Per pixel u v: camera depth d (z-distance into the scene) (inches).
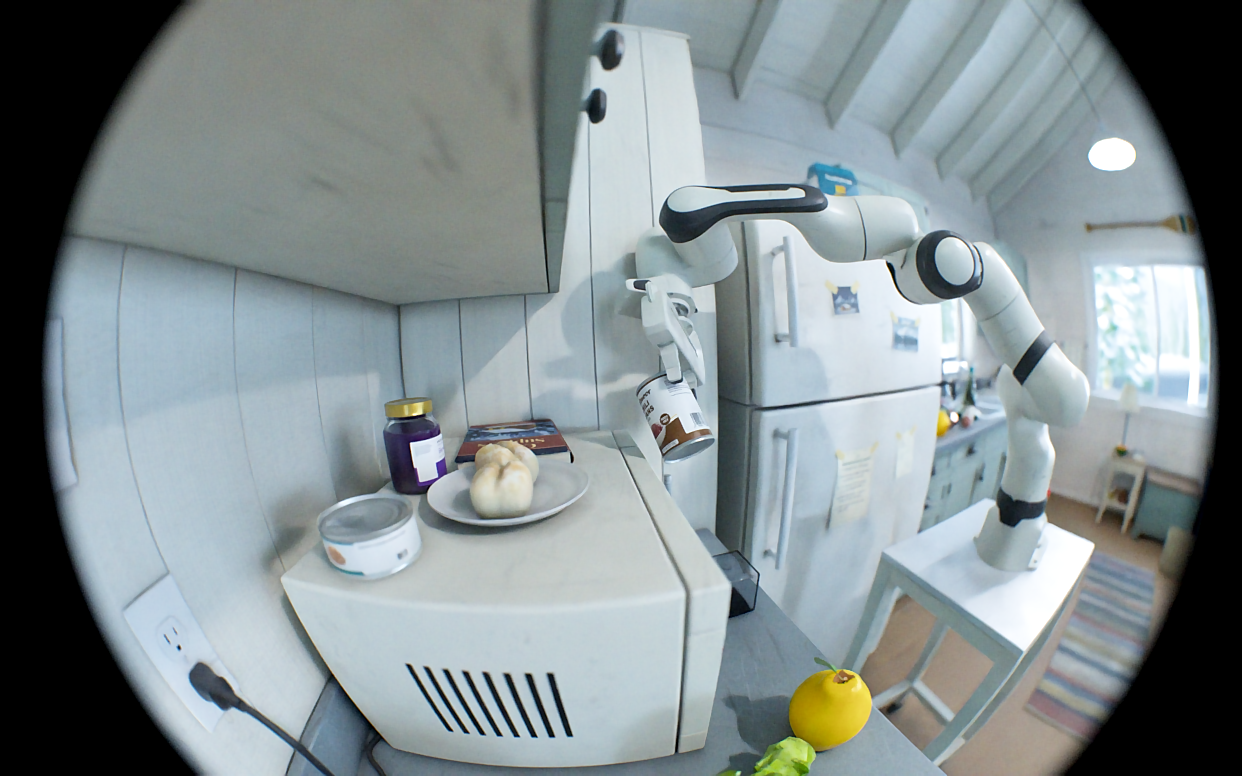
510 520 10.53
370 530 7.99
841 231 17.59
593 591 8.17
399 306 23.73
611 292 26.77
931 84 45.73
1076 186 37.71
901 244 16.90
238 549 6.09
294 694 5.42
